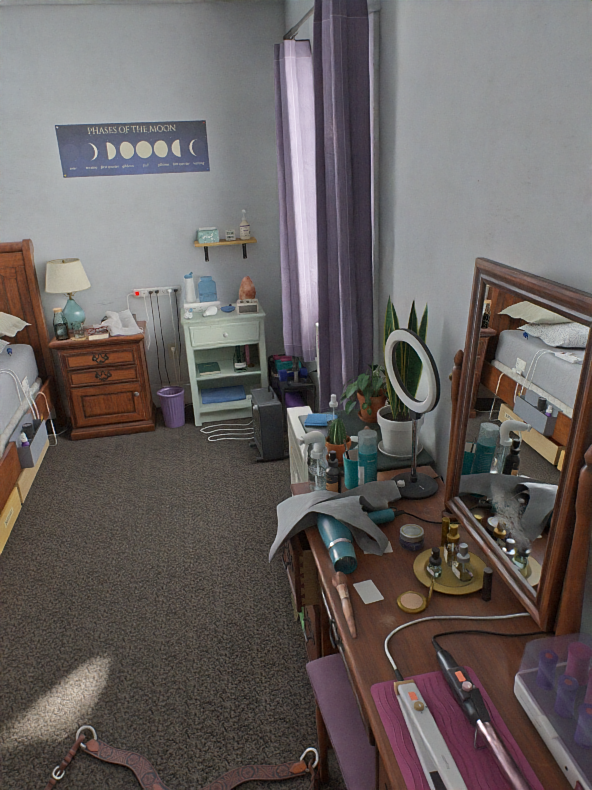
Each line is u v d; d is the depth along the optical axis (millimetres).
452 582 1370
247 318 3855
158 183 3892
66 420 4233
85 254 3967
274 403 3435
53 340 3747
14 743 1915
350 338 2420
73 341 3712
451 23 1566
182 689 2078
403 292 2148
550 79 1185
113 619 2408
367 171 2255
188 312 3825
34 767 1836
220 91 3766
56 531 2997
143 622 2384
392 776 964
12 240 3859
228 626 2343
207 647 2248
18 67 3534
